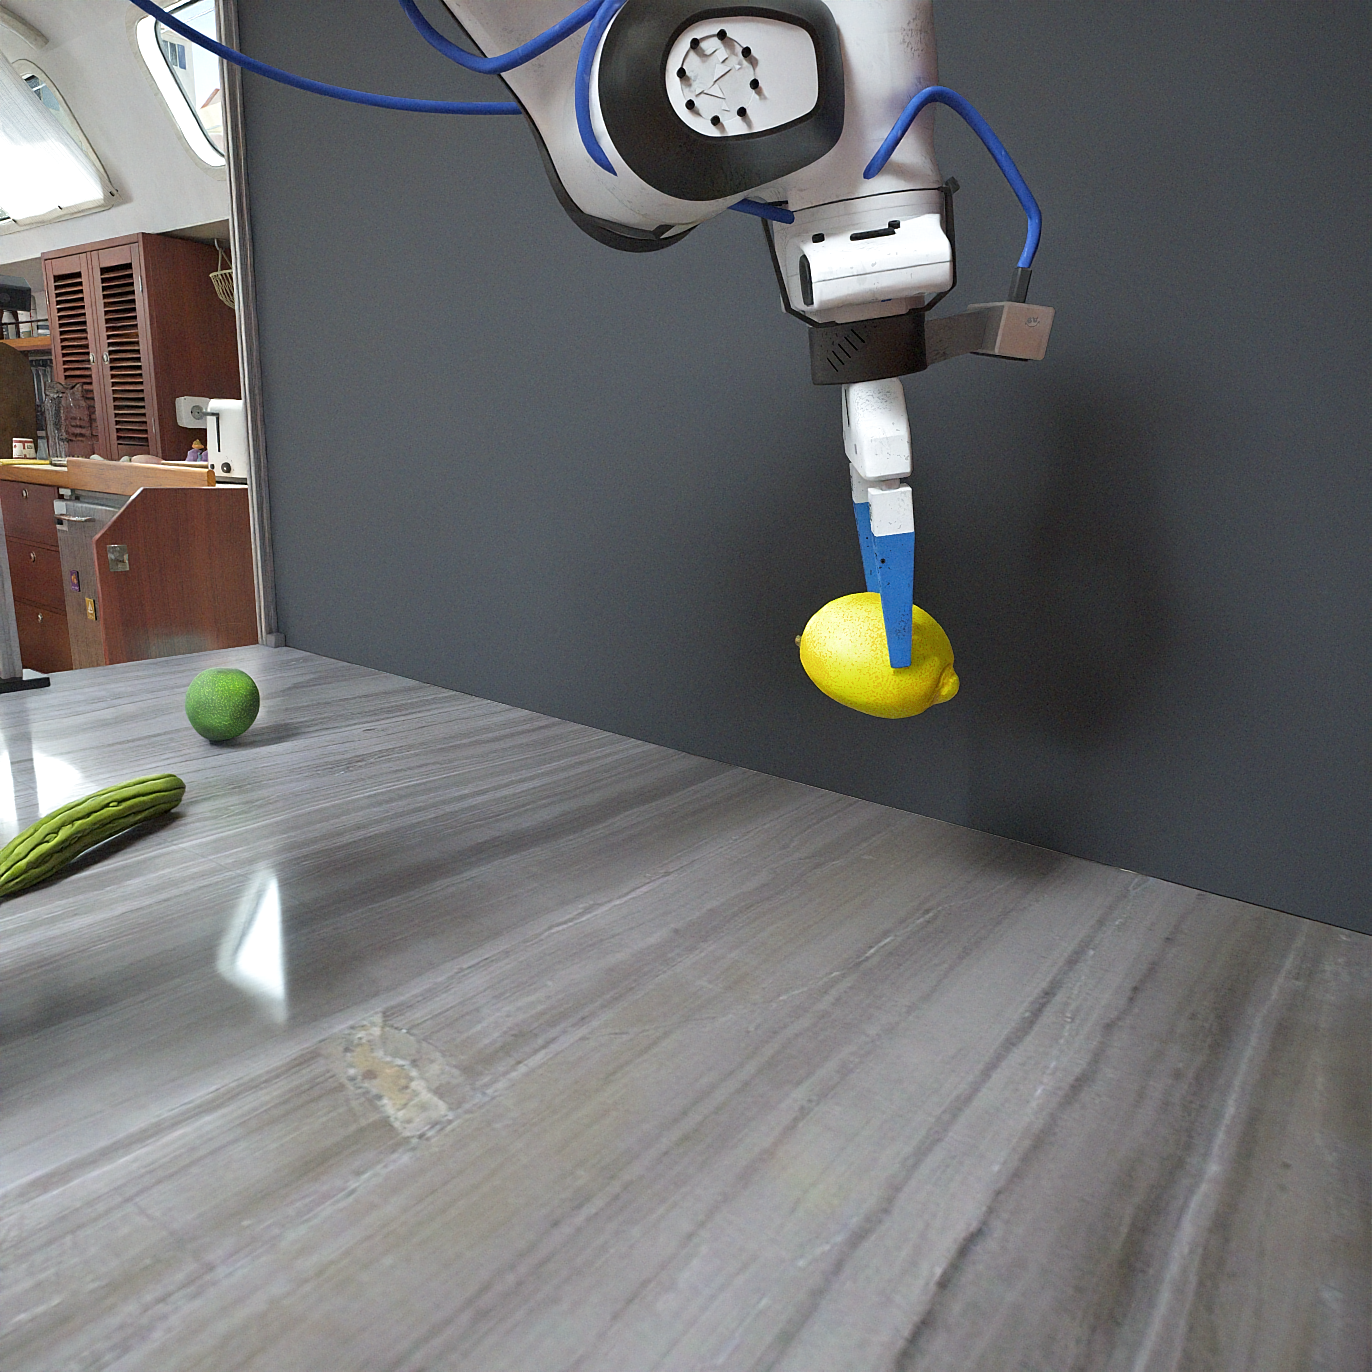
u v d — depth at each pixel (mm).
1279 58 597
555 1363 323
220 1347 324
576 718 1062
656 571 960
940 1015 534
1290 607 642
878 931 626
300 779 858
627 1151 422
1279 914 673
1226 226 628
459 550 1131
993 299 723
